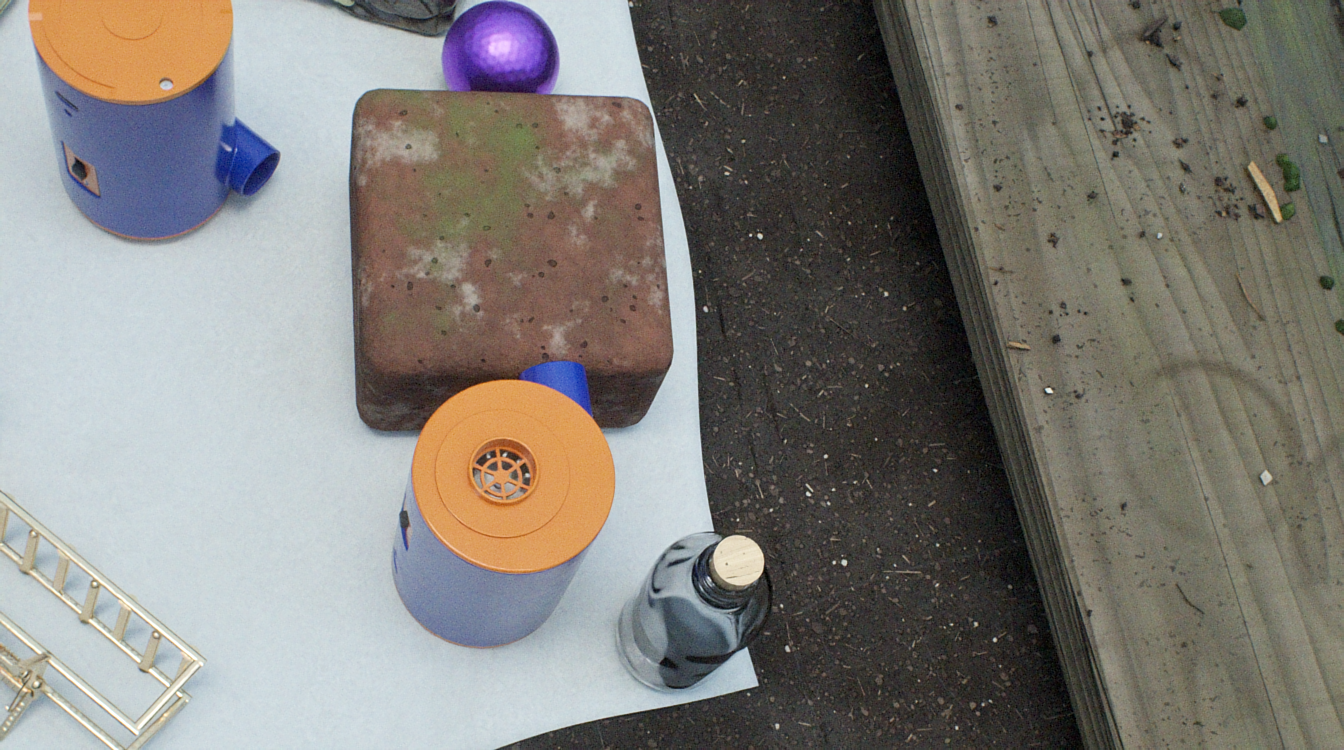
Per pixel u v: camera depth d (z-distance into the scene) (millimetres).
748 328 686
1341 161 1444
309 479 637
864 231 709
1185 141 660
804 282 697
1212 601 607
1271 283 650
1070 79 661
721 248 696
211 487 630
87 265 646
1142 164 655
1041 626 669
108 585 585
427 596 593
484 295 599
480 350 593
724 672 642
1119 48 669
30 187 651
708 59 719
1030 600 670
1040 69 660
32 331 636
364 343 591
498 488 556
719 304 687
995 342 628
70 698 600
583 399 565
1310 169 1436
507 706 625
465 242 603
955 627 666
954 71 653
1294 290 650
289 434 641
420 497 540
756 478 668
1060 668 665
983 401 694
